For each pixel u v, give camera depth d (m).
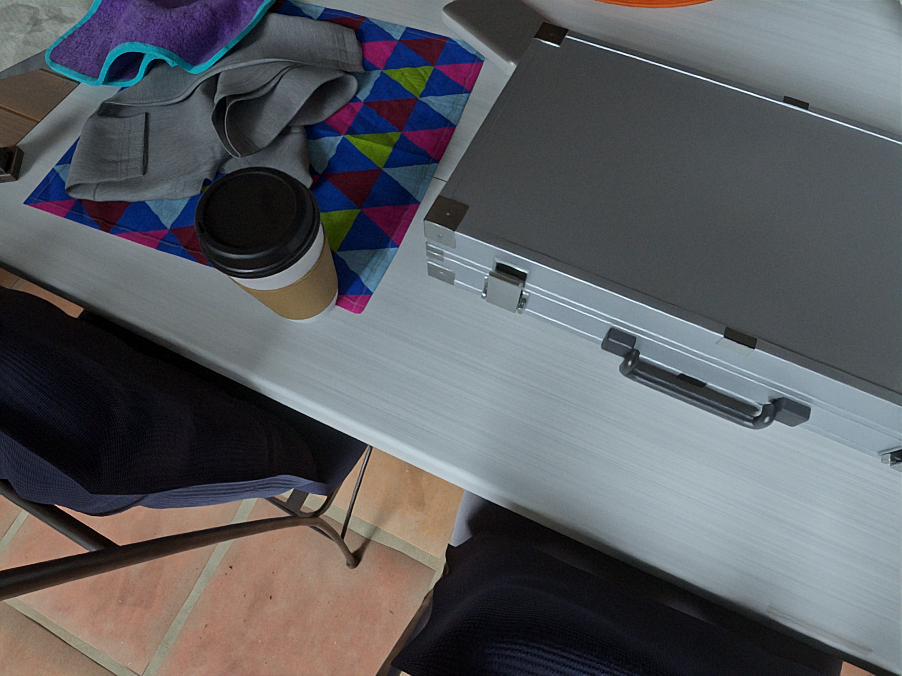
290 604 0.966
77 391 0.295
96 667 0.919
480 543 0.470
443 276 0.363
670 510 0.305
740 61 0.469
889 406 0.267
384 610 0.962
